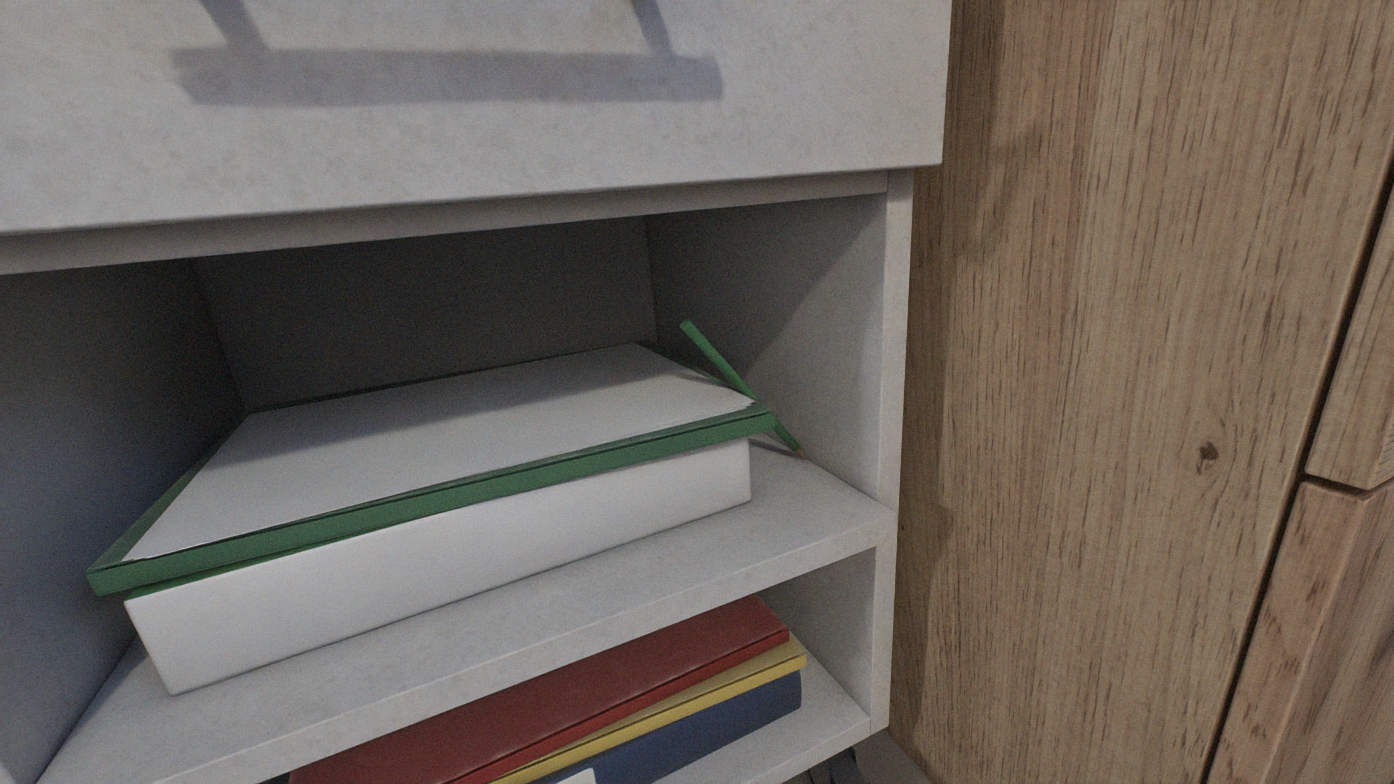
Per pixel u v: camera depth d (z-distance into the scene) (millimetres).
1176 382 247
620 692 378
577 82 204
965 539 376
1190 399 244
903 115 266
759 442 458
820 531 332
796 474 401
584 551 323
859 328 341
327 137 179
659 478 333
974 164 313
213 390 460
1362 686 277
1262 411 223
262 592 255
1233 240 220
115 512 302
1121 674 298
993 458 343
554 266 597
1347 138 188
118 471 313
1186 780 280
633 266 632
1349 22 182
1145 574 276
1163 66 228
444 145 193
